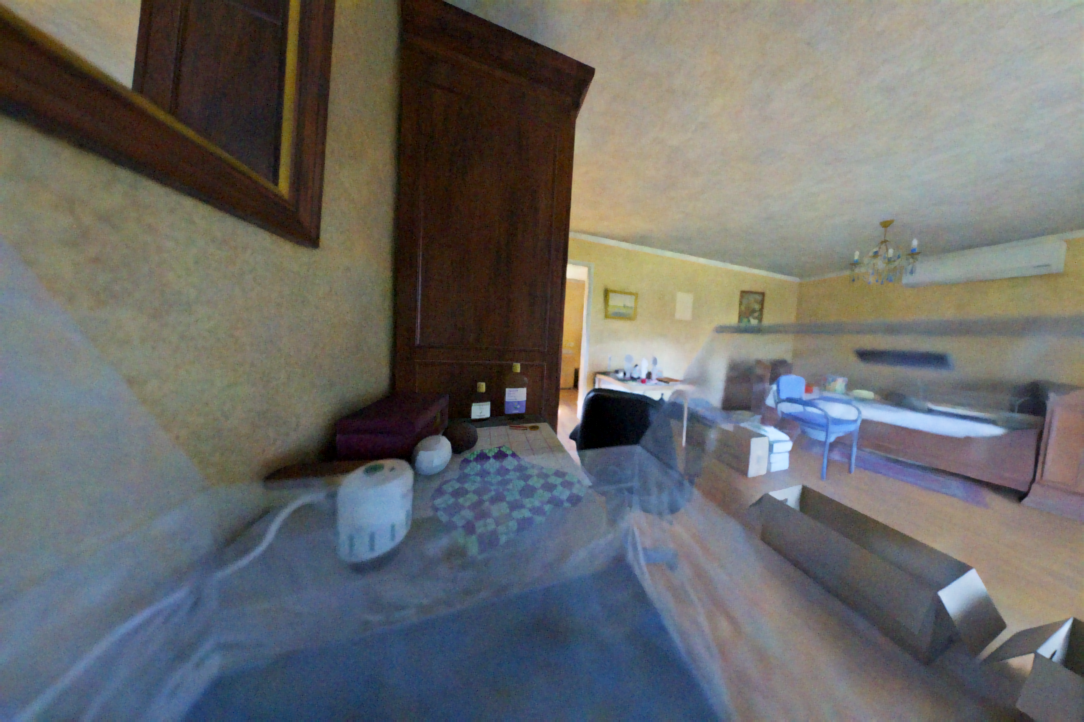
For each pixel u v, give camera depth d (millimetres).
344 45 456
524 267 818
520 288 819
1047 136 1344
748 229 2634
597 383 3092
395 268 738
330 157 432
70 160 169
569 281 5380
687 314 3594
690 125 1417
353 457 425
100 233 184
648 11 936
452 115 723
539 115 802
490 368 805
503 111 766
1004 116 1250
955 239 2576
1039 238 2419
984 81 1098
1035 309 2424
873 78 1116
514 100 775
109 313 190
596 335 3151
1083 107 1180
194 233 242
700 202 2185
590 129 1486
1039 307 2406
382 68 604
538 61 761
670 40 1022
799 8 901
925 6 875
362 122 527
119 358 196
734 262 3707
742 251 3257
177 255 229
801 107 1271
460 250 754
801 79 1139
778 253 3251
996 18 893
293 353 370
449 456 432
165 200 219
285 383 358
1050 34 926
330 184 436
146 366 212
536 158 807
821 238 2741
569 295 5403
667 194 2096
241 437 297
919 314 3093
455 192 739
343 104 461
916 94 1172
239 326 289
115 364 194
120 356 197
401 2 642
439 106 712
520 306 823
